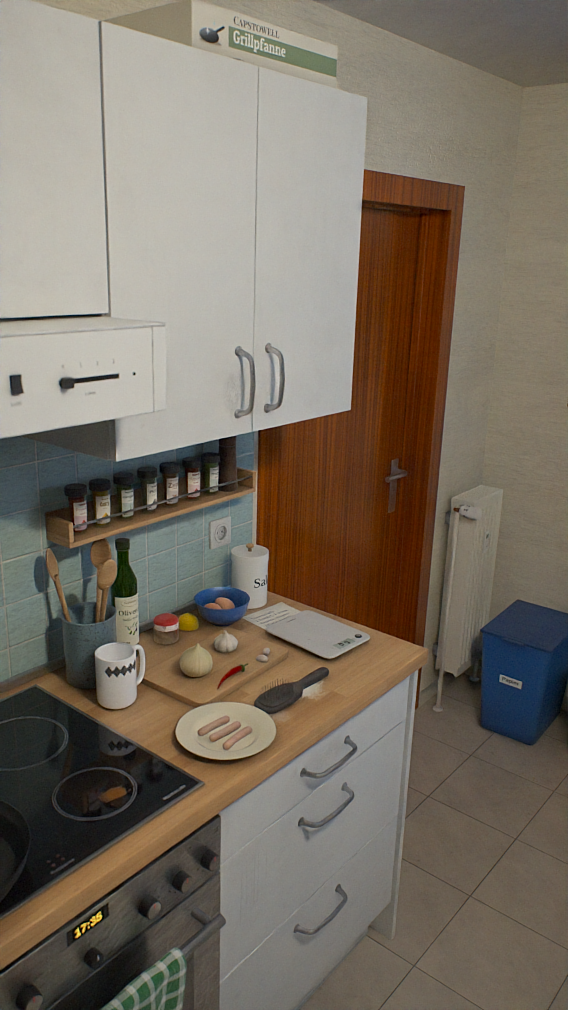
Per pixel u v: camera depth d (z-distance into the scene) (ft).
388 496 10.179
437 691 11.185
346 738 5.924
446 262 9.308
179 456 6.664
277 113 5.158
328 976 7.043
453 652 11.071
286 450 8.345
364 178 7.750
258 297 5.386
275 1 6.420
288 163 5.336
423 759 10.128
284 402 5.838
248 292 5.301
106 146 4.228
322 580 9.402
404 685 6.515
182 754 5.093
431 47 8.146
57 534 5.683
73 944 4.034
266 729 5.295
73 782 4.769
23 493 5.568
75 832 4.363
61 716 5.433
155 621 6.477
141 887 4.354
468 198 9.452
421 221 9.357
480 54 8.369
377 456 9.768
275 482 7.676
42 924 3.838
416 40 7.898
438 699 11.192
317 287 5.853
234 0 6.093
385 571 10.531
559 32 7.473
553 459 10.692
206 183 4.819
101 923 4.164
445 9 6.879
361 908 6.781
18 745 5.105
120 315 4.531
